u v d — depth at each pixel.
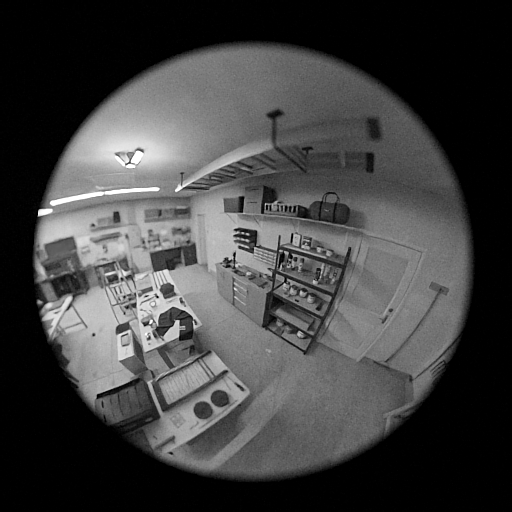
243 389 0.749
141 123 0.348
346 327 1.546
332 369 1.392
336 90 0.195
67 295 1.354
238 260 2.990
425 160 0.257
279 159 0.926
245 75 0.199
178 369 0.821
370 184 0.978
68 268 1.415
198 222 4.286
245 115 0.478
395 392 0.664
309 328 1.695
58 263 1.140
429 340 0.585
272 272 2.188
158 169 1.181
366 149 0.529
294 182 1.643
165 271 2.547
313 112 0.379
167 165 1.126
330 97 0.245
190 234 4.911
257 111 0.440
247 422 0.793
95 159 0.431
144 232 3.519
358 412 0.668
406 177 0.567
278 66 0.148
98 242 2.324
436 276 0.587
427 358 0.544
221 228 3.190
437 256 0.565
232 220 2.814
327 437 0.508
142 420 0.282
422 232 0.672
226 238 3.130
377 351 1.172
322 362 1.542
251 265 2.717
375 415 0.527
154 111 0.301
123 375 0.881
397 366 0.891
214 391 0.704
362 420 0.548
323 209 1.227
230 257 3.192
